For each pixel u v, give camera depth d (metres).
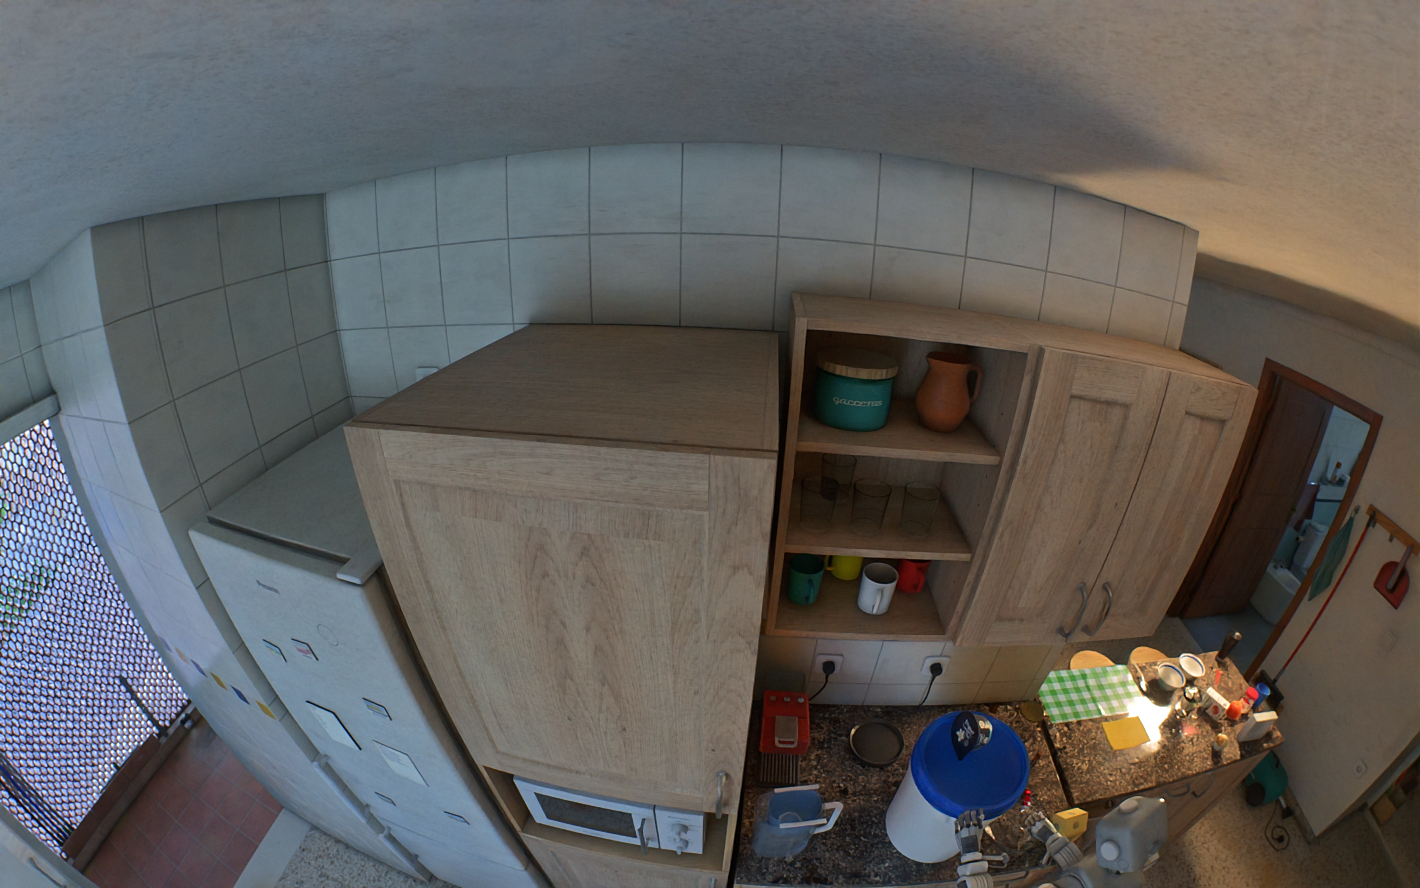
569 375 0.772
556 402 0.662
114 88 0.129
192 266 0.679
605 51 0.377
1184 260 0.862
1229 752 1.037
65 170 0.179
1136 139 0.389
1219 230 0.710
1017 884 1.084
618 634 0.665
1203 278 2.586
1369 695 0.942
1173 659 1.513
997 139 0.592
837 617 1.074
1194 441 0.738
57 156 0.147
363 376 1.248
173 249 0.618
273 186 0.731
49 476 1.006
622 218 1.017
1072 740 1.289
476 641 0.719
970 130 0.576
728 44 0.366
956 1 0.226
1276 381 2.170
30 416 0.511
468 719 0.831
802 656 1.474
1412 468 0.915
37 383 0.547
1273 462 2.217
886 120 0.610
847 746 1.400
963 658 1.424
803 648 1.459
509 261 1.080
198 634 0.839
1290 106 0.154
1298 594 1.655
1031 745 1.315
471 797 0.918
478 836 1.040
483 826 0.991
